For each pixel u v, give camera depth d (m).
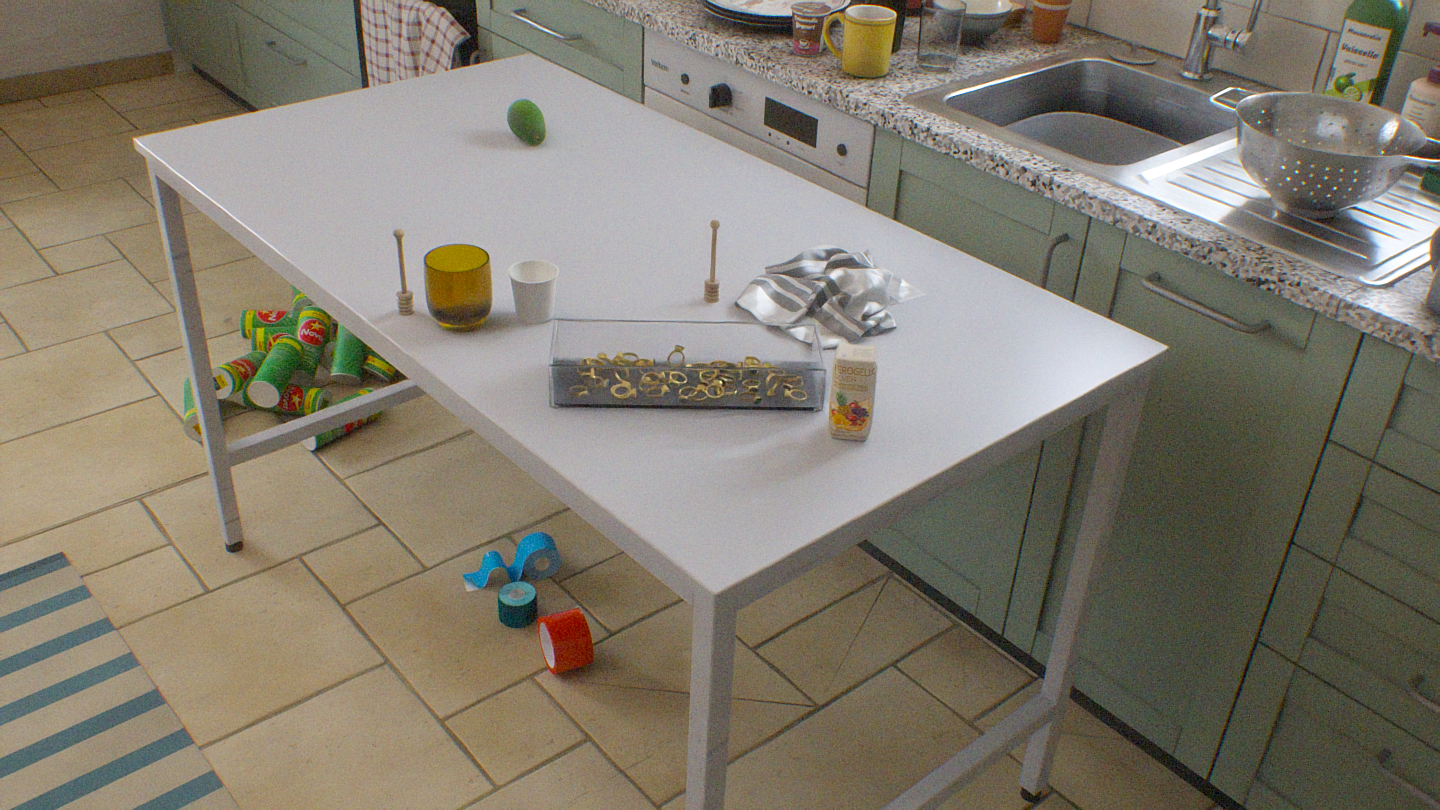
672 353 1.519
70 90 4.451
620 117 2.213
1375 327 1.522
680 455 1.391
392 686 2.204
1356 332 1.561
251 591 2.388
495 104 2.241
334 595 2.390
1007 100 2.172
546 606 2.385
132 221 3.642
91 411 2.853
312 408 2.820
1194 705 1.937
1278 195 1.712
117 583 2.392
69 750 2.055
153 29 4.544
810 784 2.062
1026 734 1.899
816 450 1.408
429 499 2.638
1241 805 2.021
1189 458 1.813
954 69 2.185
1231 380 1.722
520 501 2.644
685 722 2.161
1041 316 1.681
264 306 3.270
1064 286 1.877
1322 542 1.686
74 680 2.180
